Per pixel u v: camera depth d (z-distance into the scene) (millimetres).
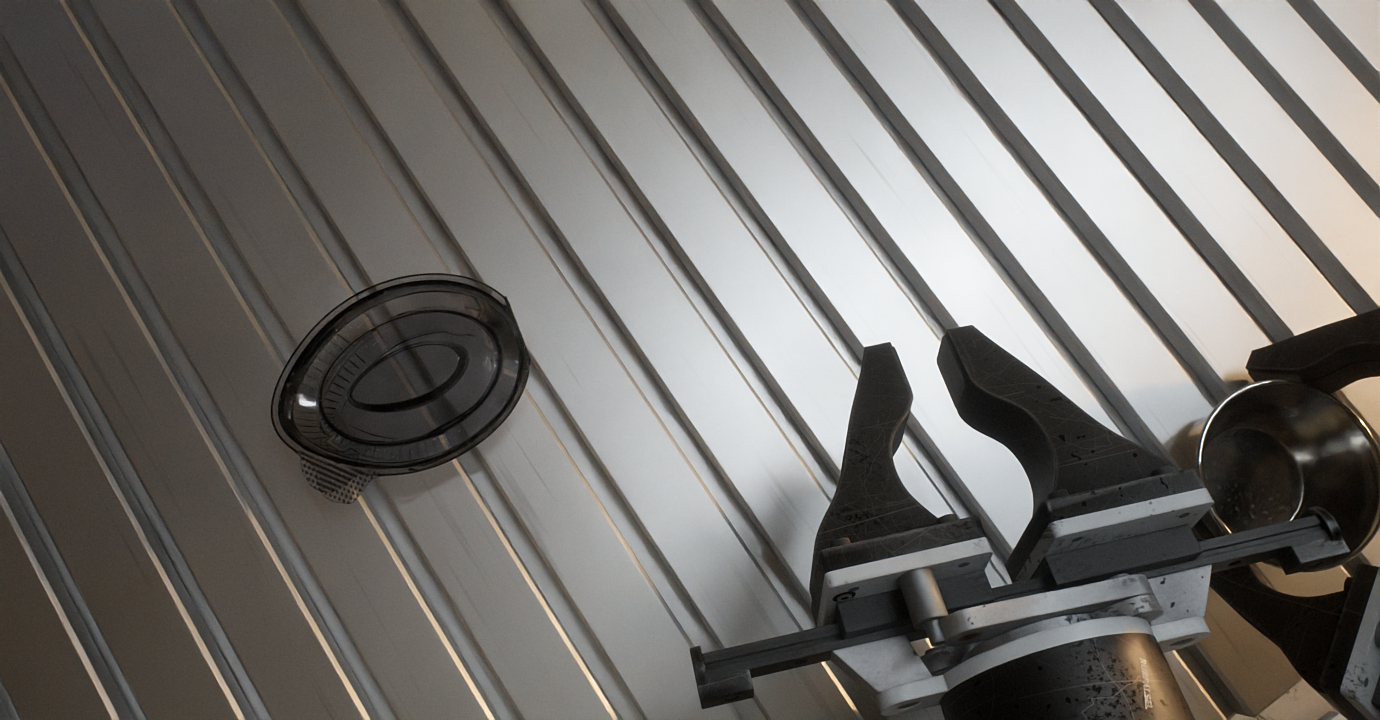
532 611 379
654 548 397
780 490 392
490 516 388
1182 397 404
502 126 426
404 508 387
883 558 245
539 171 422
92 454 389
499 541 385
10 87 430
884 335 408
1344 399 406
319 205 429
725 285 412
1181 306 414
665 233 420
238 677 382
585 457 405
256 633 375
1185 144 431
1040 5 446
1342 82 440
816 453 408
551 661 375
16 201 414
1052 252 418
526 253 413
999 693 228
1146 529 255
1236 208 425
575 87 432
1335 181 429
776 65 436
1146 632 234
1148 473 263
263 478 389
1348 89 439
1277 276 418
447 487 389
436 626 377
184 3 450
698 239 416
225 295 406
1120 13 447
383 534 386
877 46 439
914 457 397
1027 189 425
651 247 415
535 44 437
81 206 421
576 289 422
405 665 373
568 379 401
